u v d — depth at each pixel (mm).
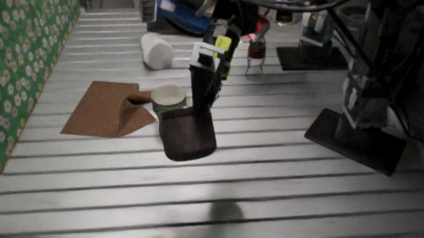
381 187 726
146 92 956
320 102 938
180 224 659
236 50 1146
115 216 664
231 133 852
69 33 1191
